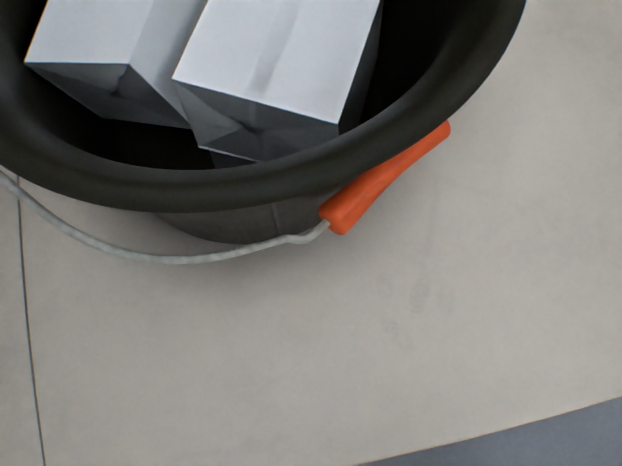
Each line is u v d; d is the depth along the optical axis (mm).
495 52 278
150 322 481
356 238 499
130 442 455
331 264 493
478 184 511
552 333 475
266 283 489
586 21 558
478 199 507
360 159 262
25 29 382
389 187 511
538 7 562
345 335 477
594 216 502
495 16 284
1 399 463
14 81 341
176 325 480
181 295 487
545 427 1147
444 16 364
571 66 544
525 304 482
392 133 265
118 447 454
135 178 263
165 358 473
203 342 477
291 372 470
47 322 481
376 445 453
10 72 342
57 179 261
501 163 516
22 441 454
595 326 476
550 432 1144
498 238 498
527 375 466
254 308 484
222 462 451
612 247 494
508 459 1131
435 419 458
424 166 516
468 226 501
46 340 477
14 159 264
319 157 264
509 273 489
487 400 461
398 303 484
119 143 521
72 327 480
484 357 471
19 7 375
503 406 460
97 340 477
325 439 455
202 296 487
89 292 488
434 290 486
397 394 464
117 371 470
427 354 472
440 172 514
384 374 468
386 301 484
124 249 337
